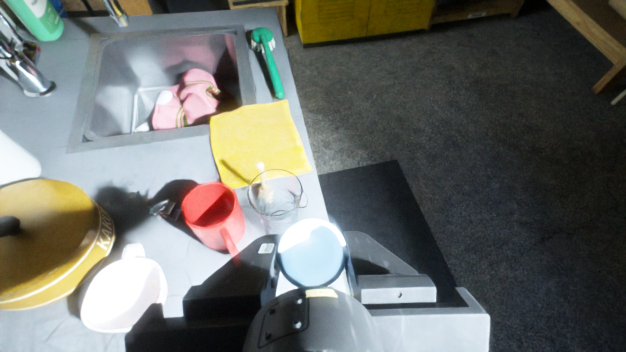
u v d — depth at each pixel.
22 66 0.675
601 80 2.046
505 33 2.412
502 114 1.987
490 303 1.397
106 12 2.260
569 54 2.290
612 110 2.016
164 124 0.788
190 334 0.141
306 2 1.987
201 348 0.142
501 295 1.417
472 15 2.403
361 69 2.181
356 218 1.582
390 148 1.828
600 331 1.362
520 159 1.808
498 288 1.432
